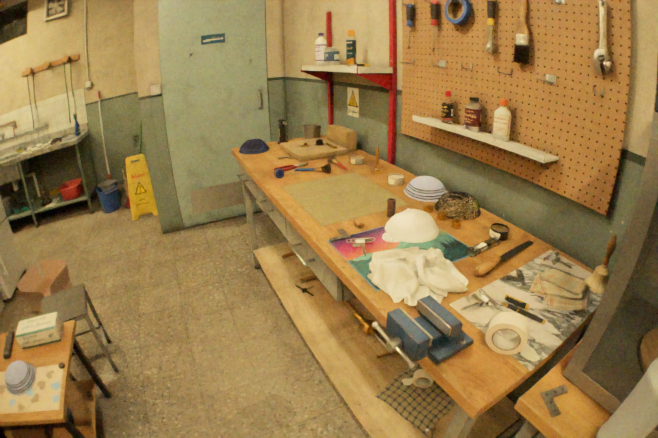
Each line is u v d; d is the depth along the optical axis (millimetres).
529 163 977
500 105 972
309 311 1755
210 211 3001
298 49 2453
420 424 1117
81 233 2855
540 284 775
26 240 2688
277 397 1426
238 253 2575
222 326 1853
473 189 1263
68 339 1028
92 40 3017
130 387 1373
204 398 1386
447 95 1180
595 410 420
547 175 923
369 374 1369
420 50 1298
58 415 704
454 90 1198
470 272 859
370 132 1837
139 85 2301
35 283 1865
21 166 2651
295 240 1276
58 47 2807
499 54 964
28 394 730
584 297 698
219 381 1490
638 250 363
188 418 1268
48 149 2766
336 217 1165
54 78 2937
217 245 2682
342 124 2099
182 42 2329
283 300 1836
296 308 1777
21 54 2544
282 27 2643
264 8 2506
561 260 874
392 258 879
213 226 2981
